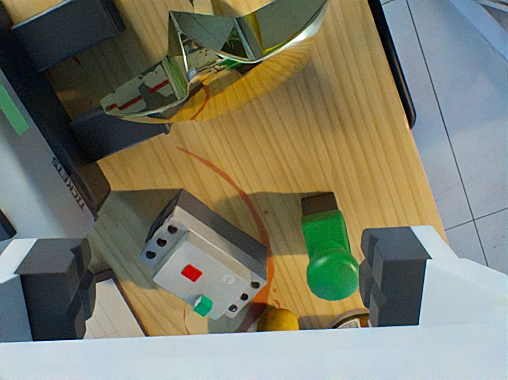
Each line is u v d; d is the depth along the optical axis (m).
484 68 1.254
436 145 1.334
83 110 0.416
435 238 0.111
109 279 0.475
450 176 1.368
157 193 0.444
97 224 0.457
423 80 1.267
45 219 0.337
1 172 0.323
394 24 1.215
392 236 0.112
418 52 1.240
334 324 0.492
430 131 1.319
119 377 0.061
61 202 0.352
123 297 0.483
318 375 0.061
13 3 0.383
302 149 0.427
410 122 0.500
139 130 0.399
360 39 0.391
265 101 0.411
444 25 1.215
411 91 1.279
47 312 0.103
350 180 0.438
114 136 0.401
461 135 1.323
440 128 1.316
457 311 0.099
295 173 0.436
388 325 0.109
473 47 1.234
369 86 0.405
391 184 0.439
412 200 0.445
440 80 1.267
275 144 0.425
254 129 0.421
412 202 0.445
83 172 0.395
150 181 0.440
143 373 0.061
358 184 0.439
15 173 0.324
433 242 0.109
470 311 0.097
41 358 0.064
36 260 0.104
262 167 0.434
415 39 1.228
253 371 0.062
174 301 0.490
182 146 0.427
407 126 0.419
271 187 0.441
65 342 0.068
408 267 0.104
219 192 0.443
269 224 0.455
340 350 0.065
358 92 0.407
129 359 0.064
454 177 1.370
